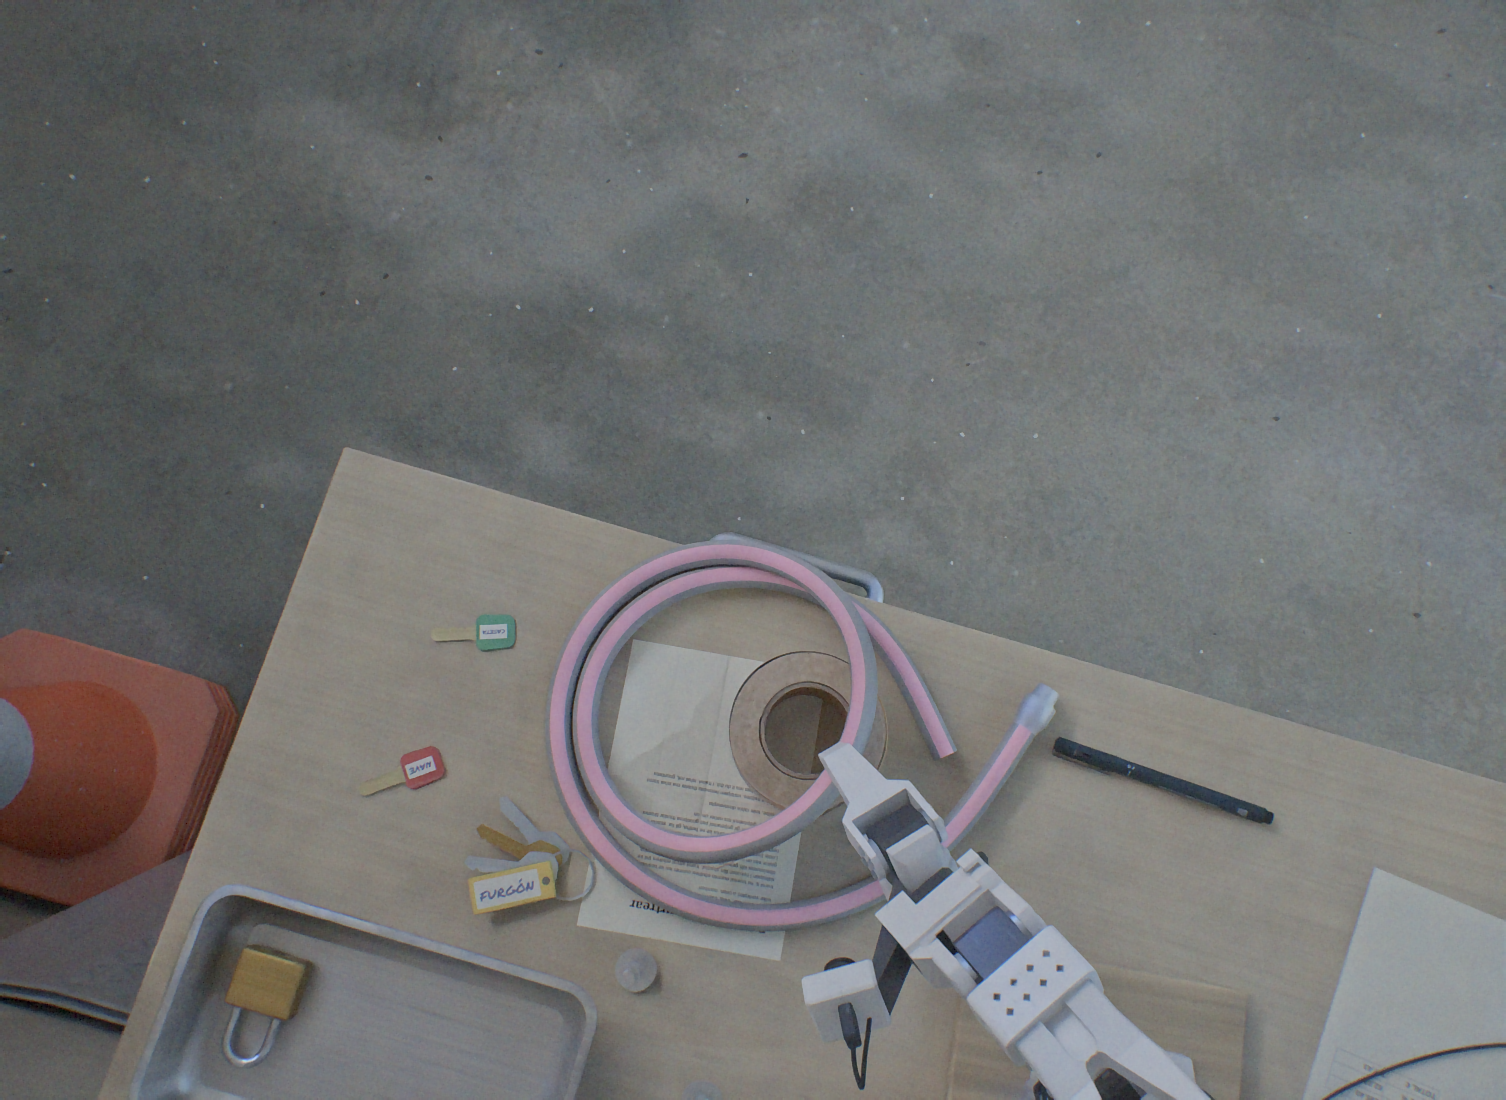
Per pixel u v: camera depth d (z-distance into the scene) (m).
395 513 0.887
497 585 0.878
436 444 1.806
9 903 1.642
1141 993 0.822
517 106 1.900
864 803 0.739
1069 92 1.917
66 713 1.524
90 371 1.818
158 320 1.833
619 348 1.836
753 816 0.852
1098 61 1.926
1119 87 1.919
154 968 0.831
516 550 0.883
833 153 1.894
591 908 0.841
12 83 1.894
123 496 1.786
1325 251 1.877
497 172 1.881
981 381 1.835
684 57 1.918
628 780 0.856
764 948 0.837
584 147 1.890
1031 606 1.777
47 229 1.855
